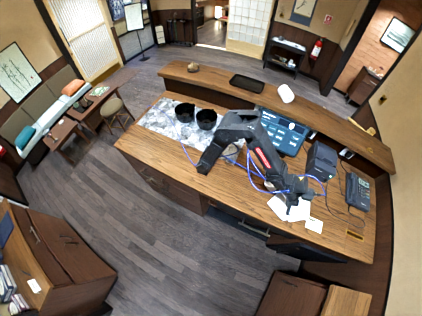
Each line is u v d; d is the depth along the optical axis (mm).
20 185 1619
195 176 758
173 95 1058
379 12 1083
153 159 803
